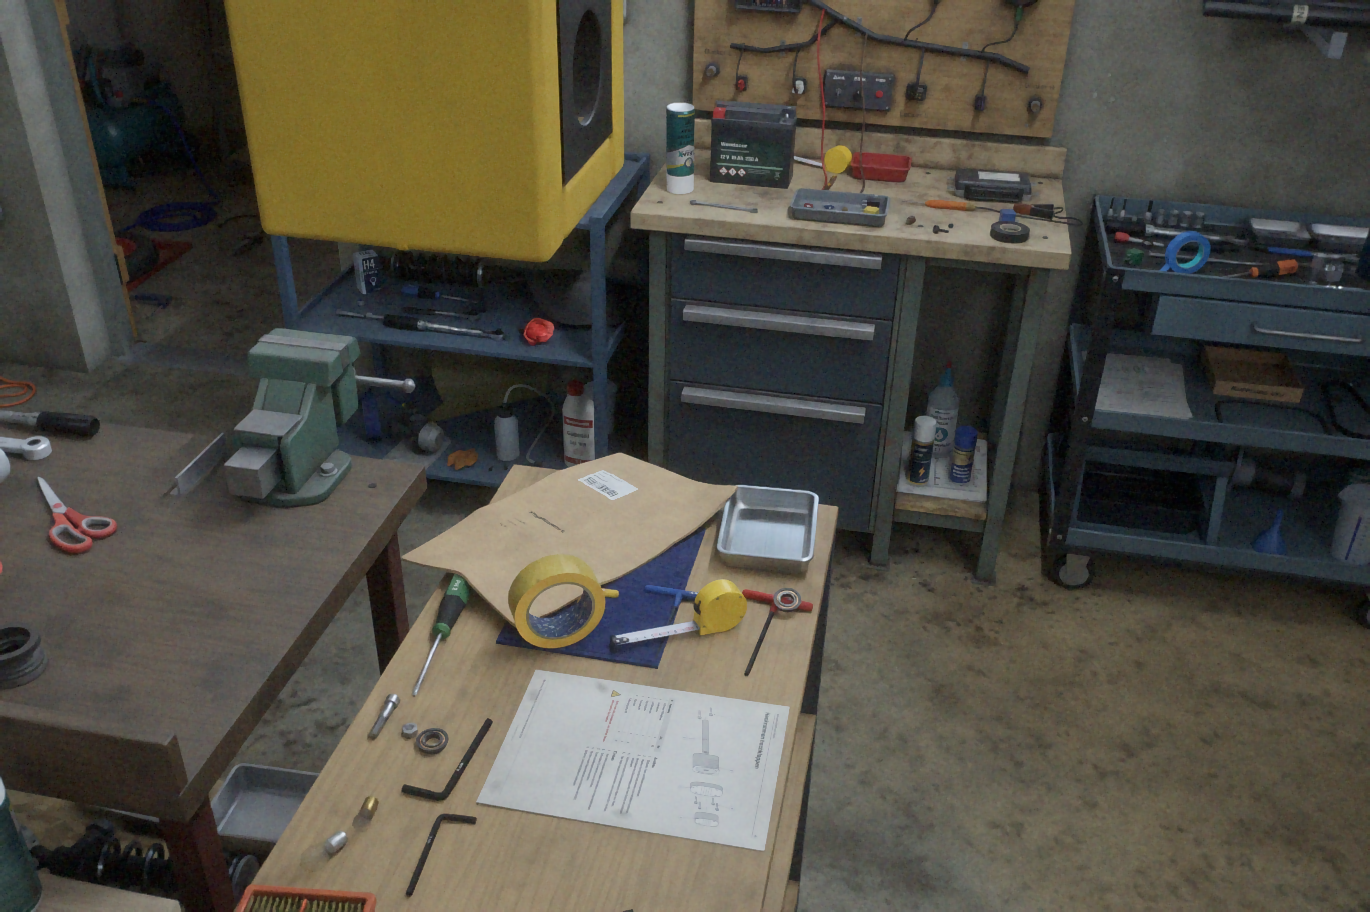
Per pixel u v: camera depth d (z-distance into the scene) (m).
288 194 0.443
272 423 1.675
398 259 3.243
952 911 2.217
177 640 1.458
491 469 3.187
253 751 2.518
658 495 1.766
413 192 0.433
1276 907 2.236
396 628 1.851
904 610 2.943
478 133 0.416
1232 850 2.346
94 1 5.280
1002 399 3.162
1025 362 2.723
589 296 3.014
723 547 1.642
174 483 1.742
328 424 1.762
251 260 4.650
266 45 0.416
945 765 2.519
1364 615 2.887
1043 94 2.815
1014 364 2.731
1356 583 2.813
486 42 0.400
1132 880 2.282
